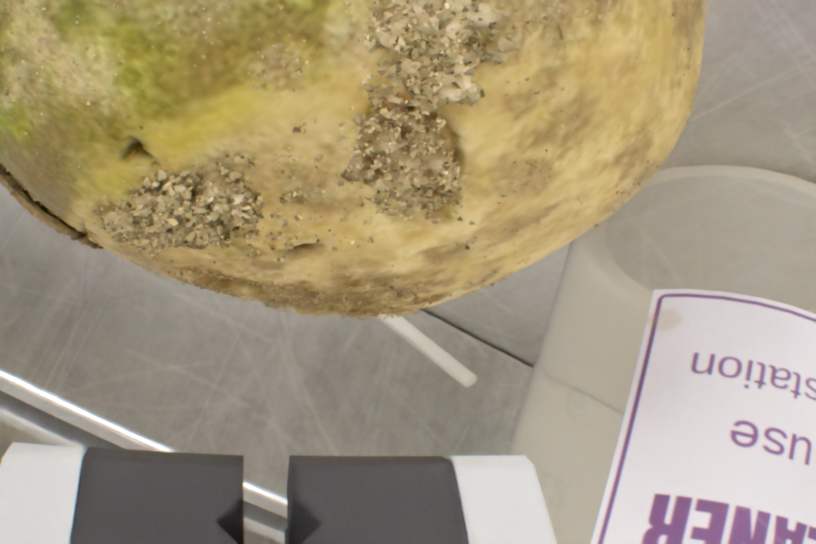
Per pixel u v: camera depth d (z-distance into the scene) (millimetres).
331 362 341
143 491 61
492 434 365
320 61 112
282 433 323
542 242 147
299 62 112
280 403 326
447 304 362
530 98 122
